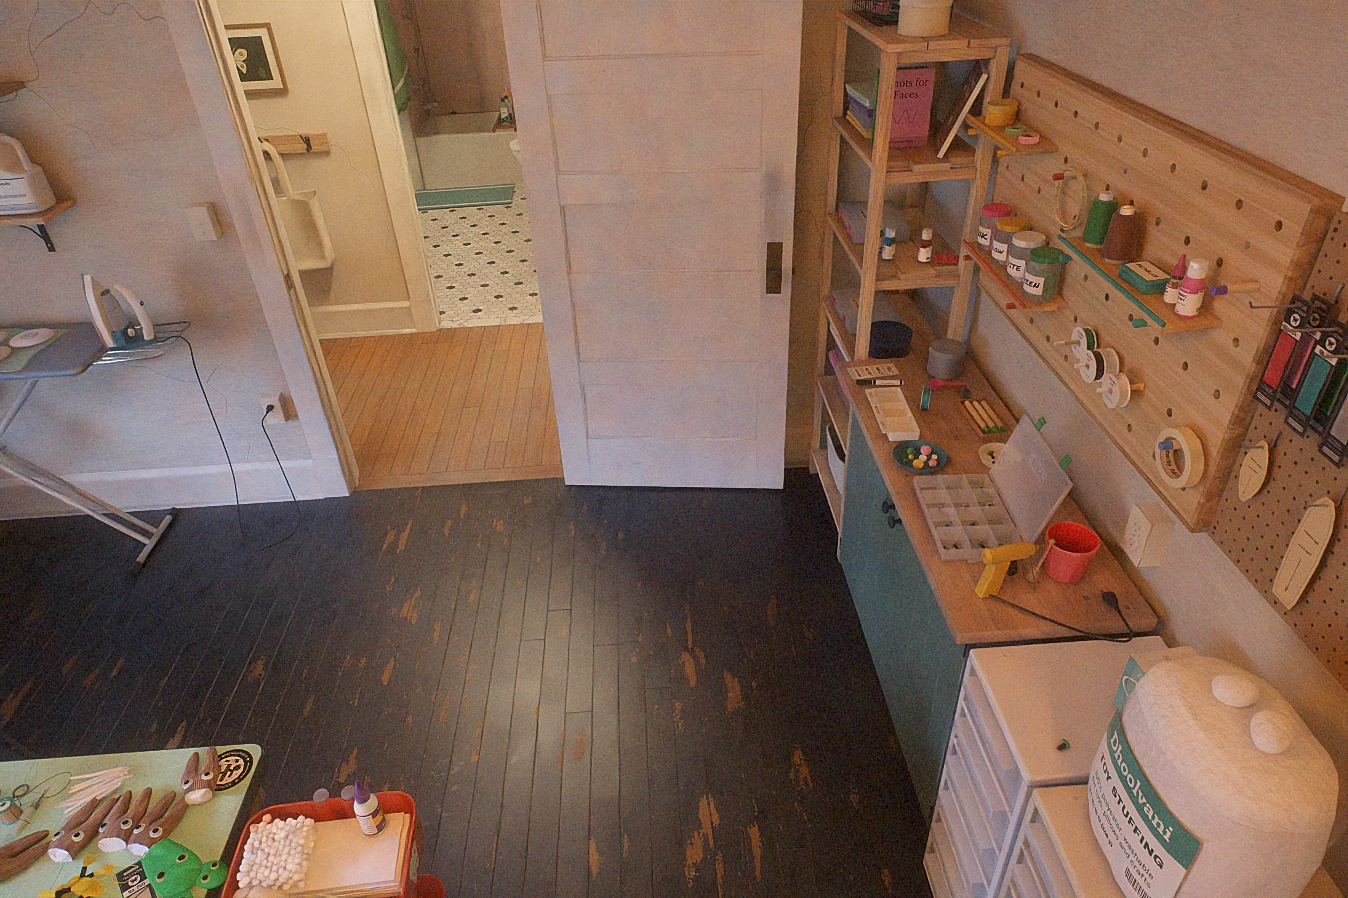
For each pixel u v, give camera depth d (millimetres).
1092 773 1377
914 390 2521
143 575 3280
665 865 2249
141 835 1533
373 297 4791
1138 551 1780
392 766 2533
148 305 3146
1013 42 2308
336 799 1587
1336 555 1298
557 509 3504
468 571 3219
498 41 7212
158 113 2784
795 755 2505
